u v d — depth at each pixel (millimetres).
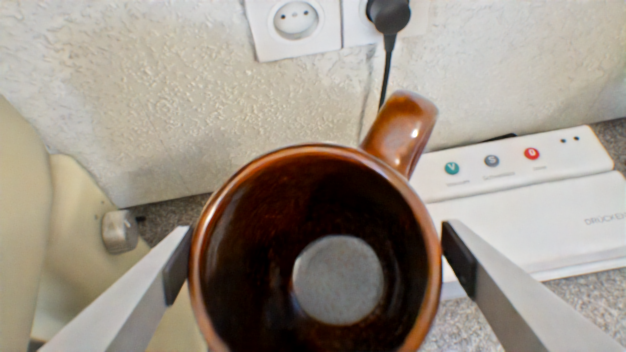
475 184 509
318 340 240
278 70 473
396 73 503
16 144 296
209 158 568
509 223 479
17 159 291
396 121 165
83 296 396
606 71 556
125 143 524
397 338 218
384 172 151
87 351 100
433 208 496
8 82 435
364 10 417
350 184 212
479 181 511
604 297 503
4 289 254
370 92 520
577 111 610
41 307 400
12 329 255
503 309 117
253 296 228
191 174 588
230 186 158
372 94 523
